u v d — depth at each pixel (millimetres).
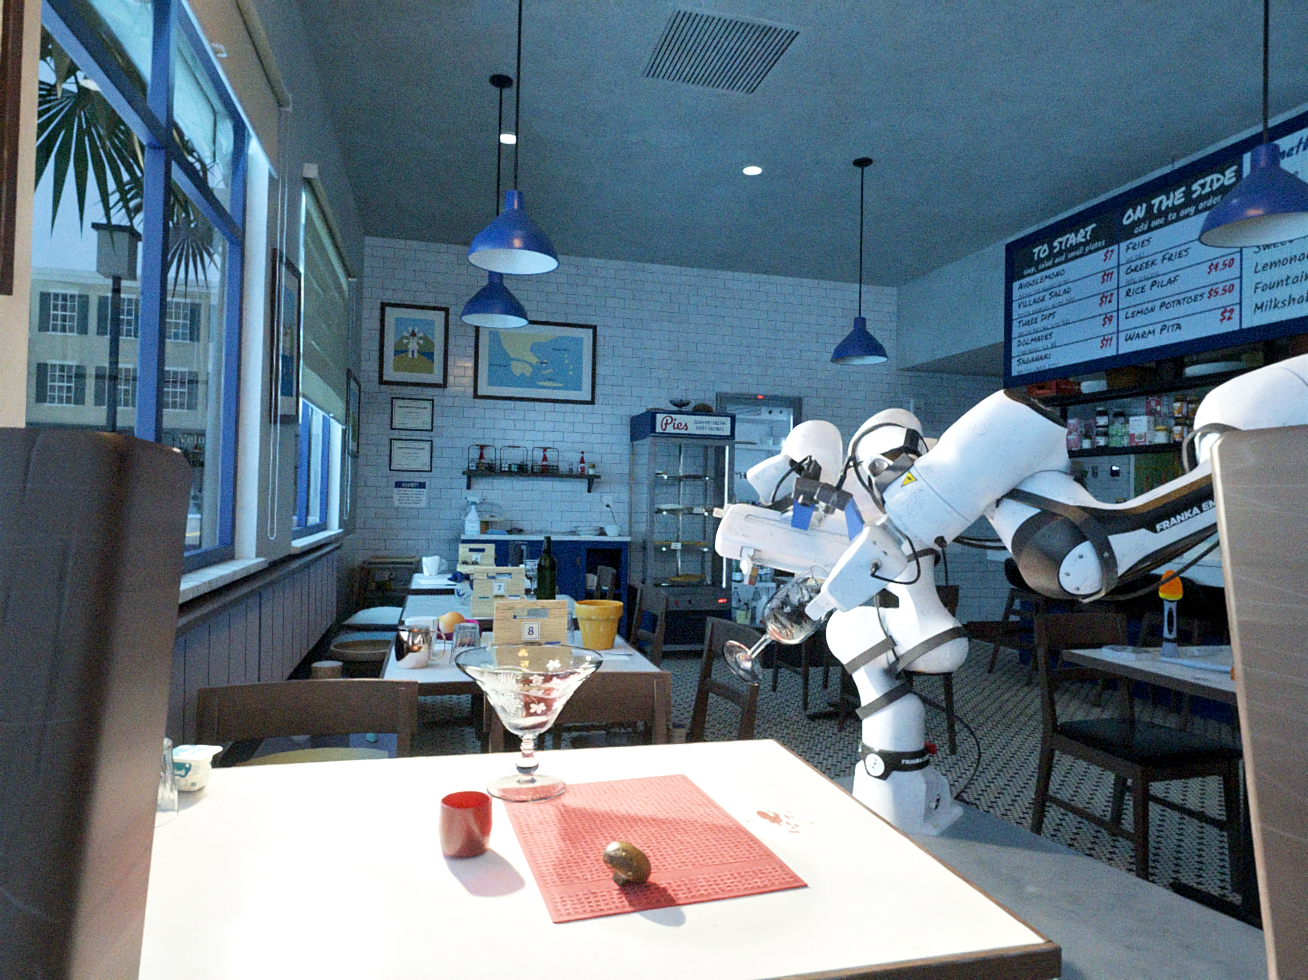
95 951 86
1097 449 5634
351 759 1900
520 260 2925
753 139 4313
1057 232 5140
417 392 6166
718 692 2535
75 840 81
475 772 1284
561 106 3998
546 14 3238
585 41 3423
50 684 82
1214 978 1022
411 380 6140
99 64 1576
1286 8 3088
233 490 2692
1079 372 4928
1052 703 2799
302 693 1612
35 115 1210
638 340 6597
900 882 944
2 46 1088
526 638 2051
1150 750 2479
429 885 910
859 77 3661
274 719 1591
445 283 6230
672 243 6096
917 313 6867
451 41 3447
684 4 3152
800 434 1184
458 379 6242
